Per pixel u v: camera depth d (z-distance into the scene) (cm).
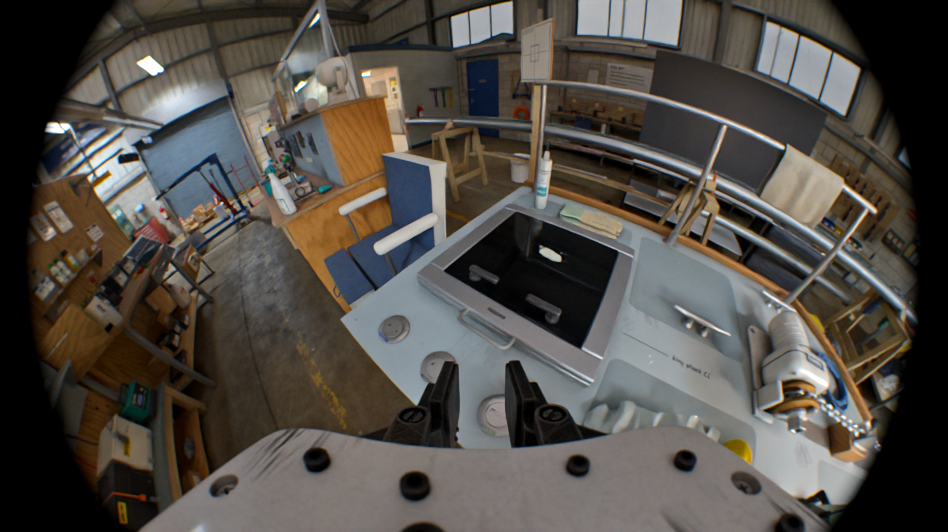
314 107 95.0
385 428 5.9
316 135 84.6
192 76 208.5
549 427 5.3
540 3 258.1
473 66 437.5
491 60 402.1
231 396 92.4
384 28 493.3
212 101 278.0
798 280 98.9
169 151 242.4
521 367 9.4
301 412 95.1
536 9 280.7
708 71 85.2
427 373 43.6
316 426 90.5
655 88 125.1
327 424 92.4
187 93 209.9
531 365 44.0
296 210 82.1
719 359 36.0
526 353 45.7
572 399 37.6
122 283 53.9
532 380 41.5
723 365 34.5
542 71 89.8
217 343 122.0
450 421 7.0
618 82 287.5
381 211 119.9
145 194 219.8
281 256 209.6
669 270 60.7
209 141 329.9
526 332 45.1
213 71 249.8
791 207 28.9
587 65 301.4
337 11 398.7
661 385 35.8
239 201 287.7
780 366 22.1
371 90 664.5
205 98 257.1
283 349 125.6
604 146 144.8
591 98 340.5
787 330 26.2
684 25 150.8
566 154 419.2
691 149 133.4
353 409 100.5
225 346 121.1
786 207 30.5
